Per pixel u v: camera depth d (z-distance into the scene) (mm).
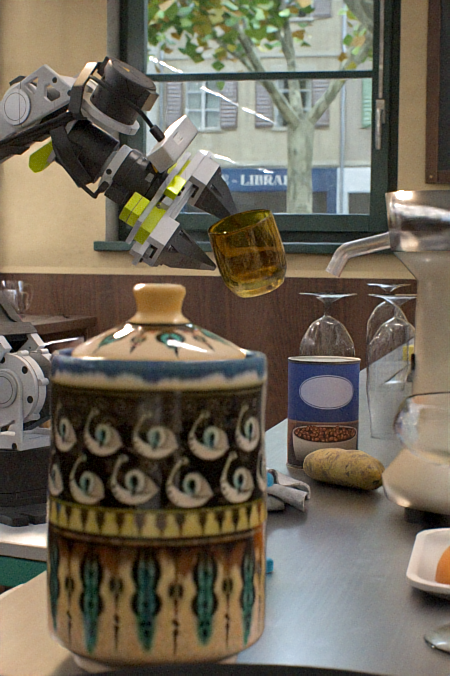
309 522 1163
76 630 723
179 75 4360
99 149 1577
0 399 1633
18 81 1620
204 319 4286
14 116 1604
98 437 711
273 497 1208
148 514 705
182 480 706
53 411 741
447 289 1161
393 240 1192
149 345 721
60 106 1577
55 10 4337
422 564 971
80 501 718
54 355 740
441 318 1166
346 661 768
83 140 1576
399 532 1125
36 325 3813
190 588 710
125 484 706
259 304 4245
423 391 1185
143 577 706
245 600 731
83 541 717
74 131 1574
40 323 3868
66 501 725
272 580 956
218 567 717
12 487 1631
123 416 705
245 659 770
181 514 706
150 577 706
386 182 4227
